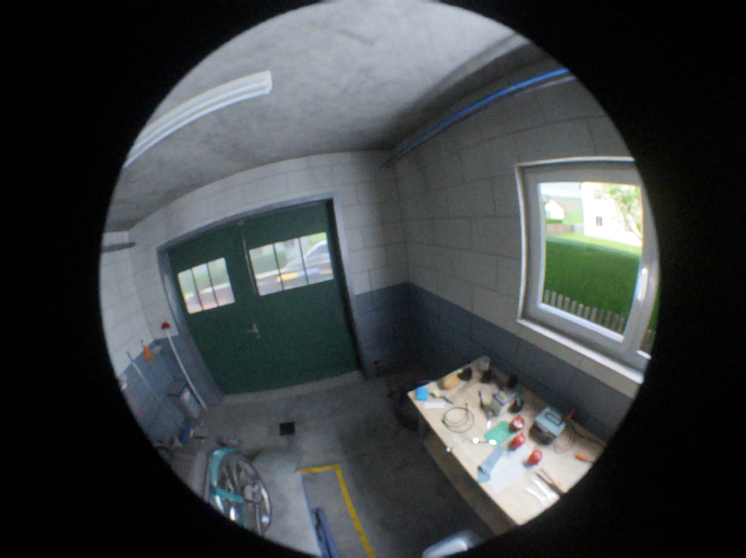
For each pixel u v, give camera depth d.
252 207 1.784
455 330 1.814
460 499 0.812
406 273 2.551
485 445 0.726
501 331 1.244
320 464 1.356
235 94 0.473
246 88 0.453
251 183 1.712
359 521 0.723
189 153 0.765
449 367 2.015
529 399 0.904
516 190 0.890
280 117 0.939
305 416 2.025
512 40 0.225
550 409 0.664
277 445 1.528
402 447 1.540
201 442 1.174
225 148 1.013
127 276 1.019
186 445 0.988
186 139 0.597
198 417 1.574
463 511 0.677
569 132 0.418
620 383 0.310
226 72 0.309
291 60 0.433
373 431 1.791
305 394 2.423
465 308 1.616
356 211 2.184
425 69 0.641
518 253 1.006
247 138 1.035
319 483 1.121
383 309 2.551
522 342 1.057
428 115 1.252
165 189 0.973
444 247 1.731
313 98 0.836
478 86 0.734
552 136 0.523
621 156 0.206
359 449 1.561
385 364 2.752
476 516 0.579
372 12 0.217
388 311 2.581
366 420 1.957
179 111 0.314
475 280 1.436
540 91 0.417
